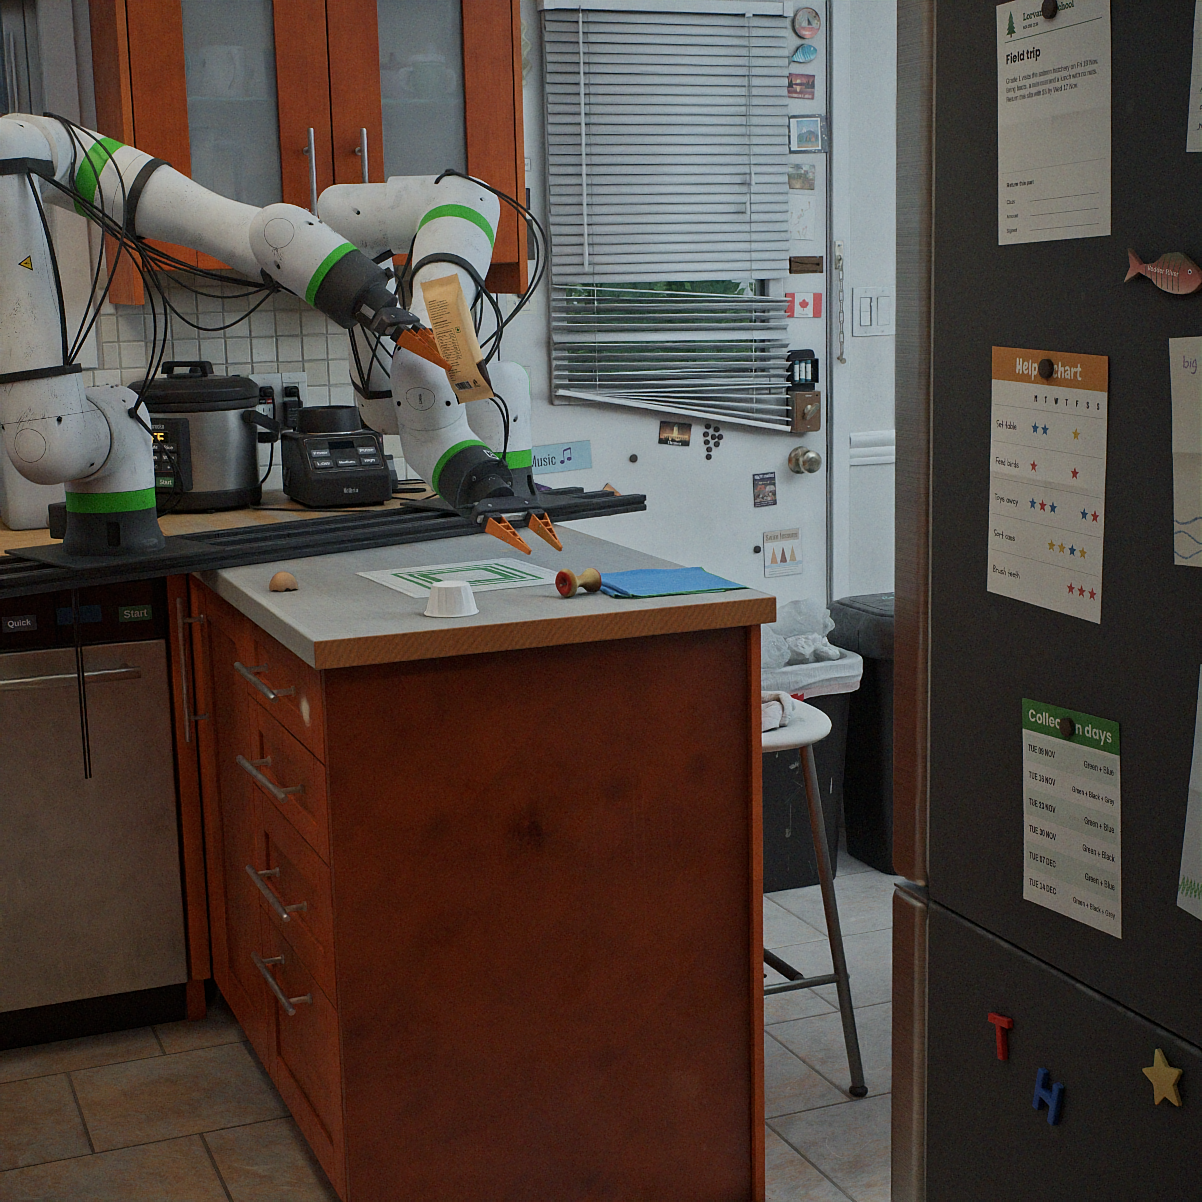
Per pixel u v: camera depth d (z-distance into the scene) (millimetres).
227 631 3020
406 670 2474
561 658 2555
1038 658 1803
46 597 3242
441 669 2492
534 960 2611
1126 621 1674
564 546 3118
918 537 1985
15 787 3274
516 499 2778
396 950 2531
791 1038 3401
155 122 3454
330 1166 2660
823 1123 3065
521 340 4146
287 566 2976
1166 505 1610
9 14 3701
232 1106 3177
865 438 4489
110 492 2875
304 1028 2773
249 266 2788
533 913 2600
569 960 2632
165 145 3467
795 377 4383
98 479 2868
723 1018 2742
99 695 3305
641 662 2602
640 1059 2700
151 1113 3158
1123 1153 1748
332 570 2926
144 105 3442
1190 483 1578
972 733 1921
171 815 3387
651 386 4254
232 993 3274
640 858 2649
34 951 3332
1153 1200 1712
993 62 1784
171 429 3584
